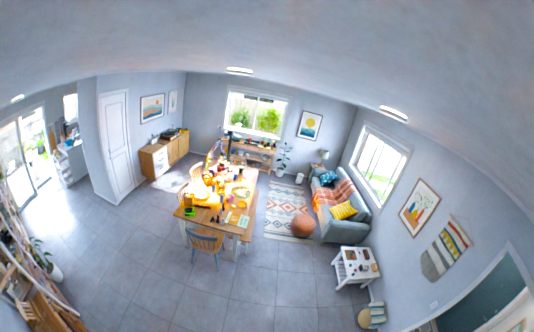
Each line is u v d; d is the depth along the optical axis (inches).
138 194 112.02
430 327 32.62
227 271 80.65
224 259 87.37
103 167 78.70
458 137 20.00
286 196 157.06
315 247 107.69
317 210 133.41
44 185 59.53
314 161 188.76
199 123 180.09
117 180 93.12
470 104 5.74
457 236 31.73
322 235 105.94
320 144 179.41
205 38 17.01
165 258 75.63
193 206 80.95
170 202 116.39
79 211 70.03
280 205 143.57
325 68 24.50
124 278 53.33
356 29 7.25
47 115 51.43
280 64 33.37
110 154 82.31
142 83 95.85
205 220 74.92
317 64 23.22
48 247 29.51
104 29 6.64
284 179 184.82
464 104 6.72
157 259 72.98
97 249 57.50
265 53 23.92
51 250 30.39
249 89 160.00
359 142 148.47
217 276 76.26
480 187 25.27
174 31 12.97
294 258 97.17
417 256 51.69
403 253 62.32
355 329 51.80
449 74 5.12
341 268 86.27
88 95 56.60
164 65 66.03
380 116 113.64
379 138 115.37
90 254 51.69
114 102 74.47
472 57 2.00
